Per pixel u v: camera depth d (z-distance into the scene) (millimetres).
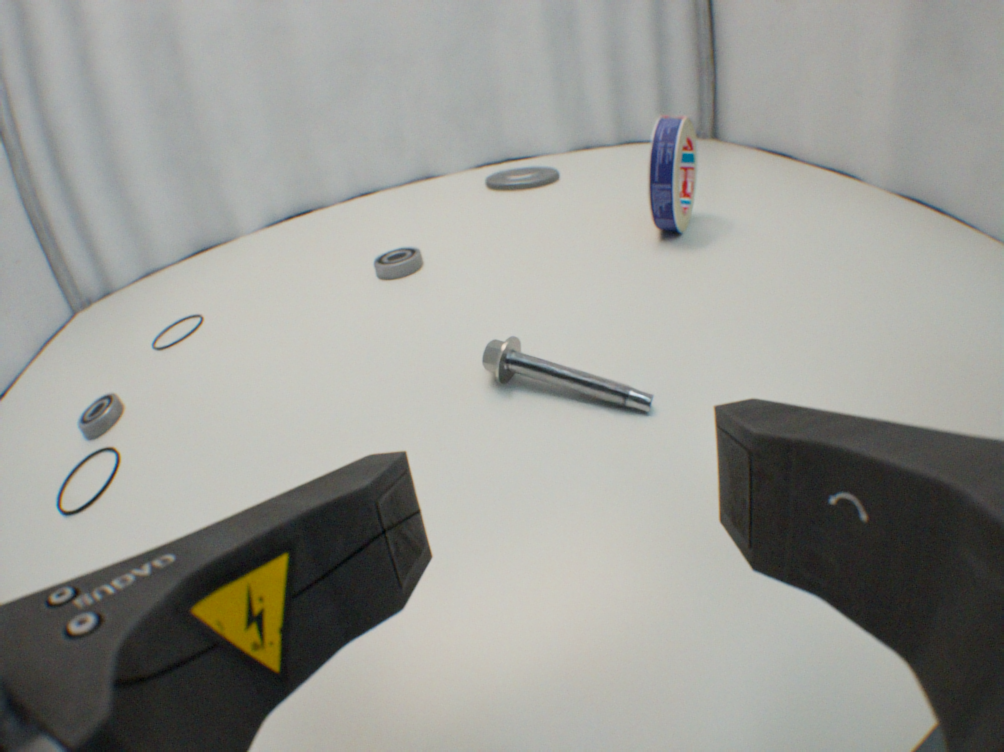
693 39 754
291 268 484
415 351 293
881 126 478
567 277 351
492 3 633
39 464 246
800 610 123
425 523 183
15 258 452
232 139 611
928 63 351
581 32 706
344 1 547
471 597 152
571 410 228
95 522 193
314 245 544
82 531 187
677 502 173
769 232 391
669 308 294
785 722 93
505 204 549
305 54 580
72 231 563
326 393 269
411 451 219
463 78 696
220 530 55
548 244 415
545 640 135
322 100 640
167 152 586
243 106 594
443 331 309
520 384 250
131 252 642
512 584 155
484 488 195
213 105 562
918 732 71
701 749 95
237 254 604
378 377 275
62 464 243
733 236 388
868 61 452
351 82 638
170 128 562
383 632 143
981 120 315
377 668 131
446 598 153
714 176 584
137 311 503
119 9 396
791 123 678
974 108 319
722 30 705
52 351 475
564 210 498
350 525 67
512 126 785
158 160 585
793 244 363
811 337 246
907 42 359
